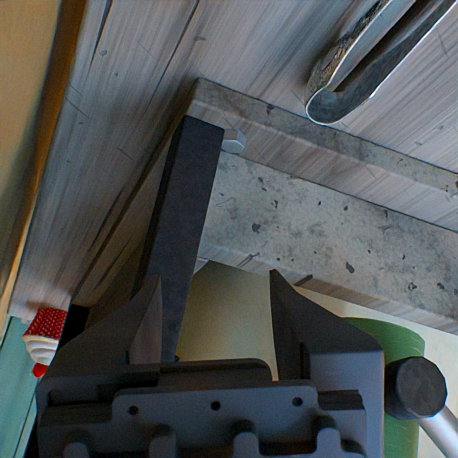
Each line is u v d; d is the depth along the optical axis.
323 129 0.382
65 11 0.402
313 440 0.173
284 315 0.224
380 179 0.396
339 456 0.170
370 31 0.313
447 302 0.417
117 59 0.365
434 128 0.371
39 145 0.582
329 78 0.315
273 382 0.173
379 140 0.389
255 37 0.329
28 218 0.914
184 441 0.173
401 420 0.340
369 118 0.372
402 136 0.382
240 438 0.167
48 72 0.420
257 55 0.341
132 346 0.200
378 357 0.189
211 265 0.452
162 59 0.357
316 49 0.330
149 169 0.443
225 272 0.436
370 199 0.420
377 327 0.354
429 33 0.308
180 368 0.183
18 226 0.688
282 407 0.172
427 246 0.426
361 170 0.391
